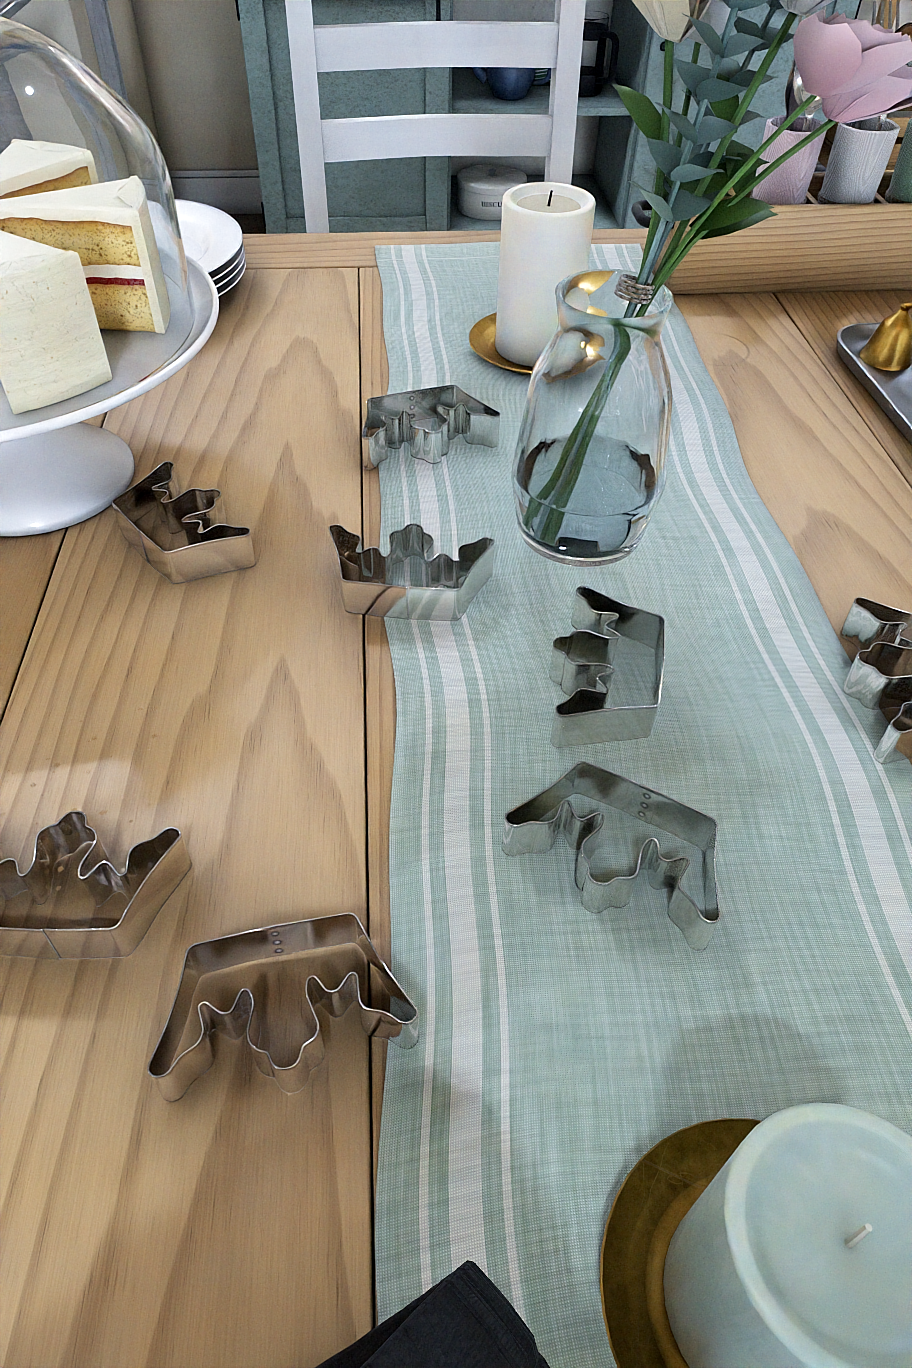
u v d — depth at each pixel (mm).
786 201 805
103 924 401
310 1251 317
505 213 670
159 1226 322
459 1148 339
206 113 2714
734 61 461
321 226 1389
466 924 402
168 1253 316
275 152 2377
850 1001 381
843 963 392
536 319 705
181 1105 350
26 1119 346
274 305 813
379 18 2193
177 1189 330
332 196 2473
